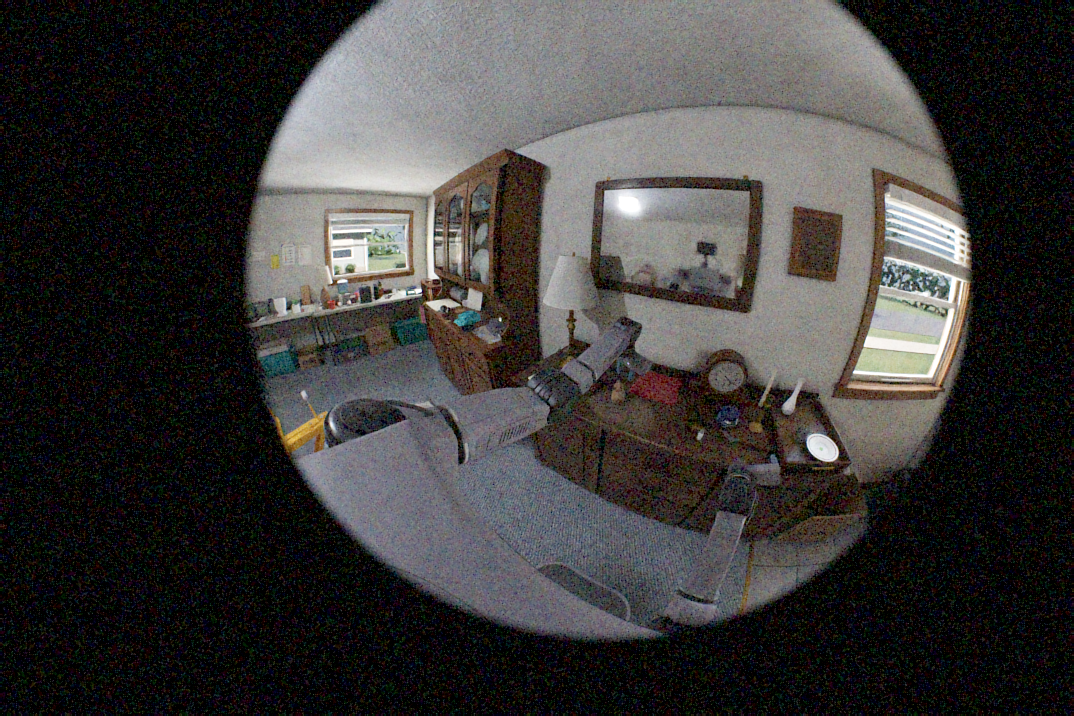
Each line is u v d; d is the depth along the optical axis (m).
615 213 1.038
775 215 0.694
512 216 1.117
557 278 0.897
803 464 0.323
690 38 0.368
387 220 2.033
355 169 0.929
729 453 0.481
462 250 1.273
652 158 0.917
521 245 1.219
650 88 0.687
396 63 0.270
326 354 1.125
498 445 0.224
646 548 0.511
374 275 1.959
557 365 1.023
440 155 1.245
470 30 0.285
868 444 0.390
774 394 0.722
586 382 0.422
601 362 0.464
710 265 0.853
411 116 0.644
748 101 0.607
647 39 0.408
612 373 0.994
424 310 2.186
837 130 0.443
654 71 0.572
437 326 1.543
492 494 0.737
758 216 0.713
